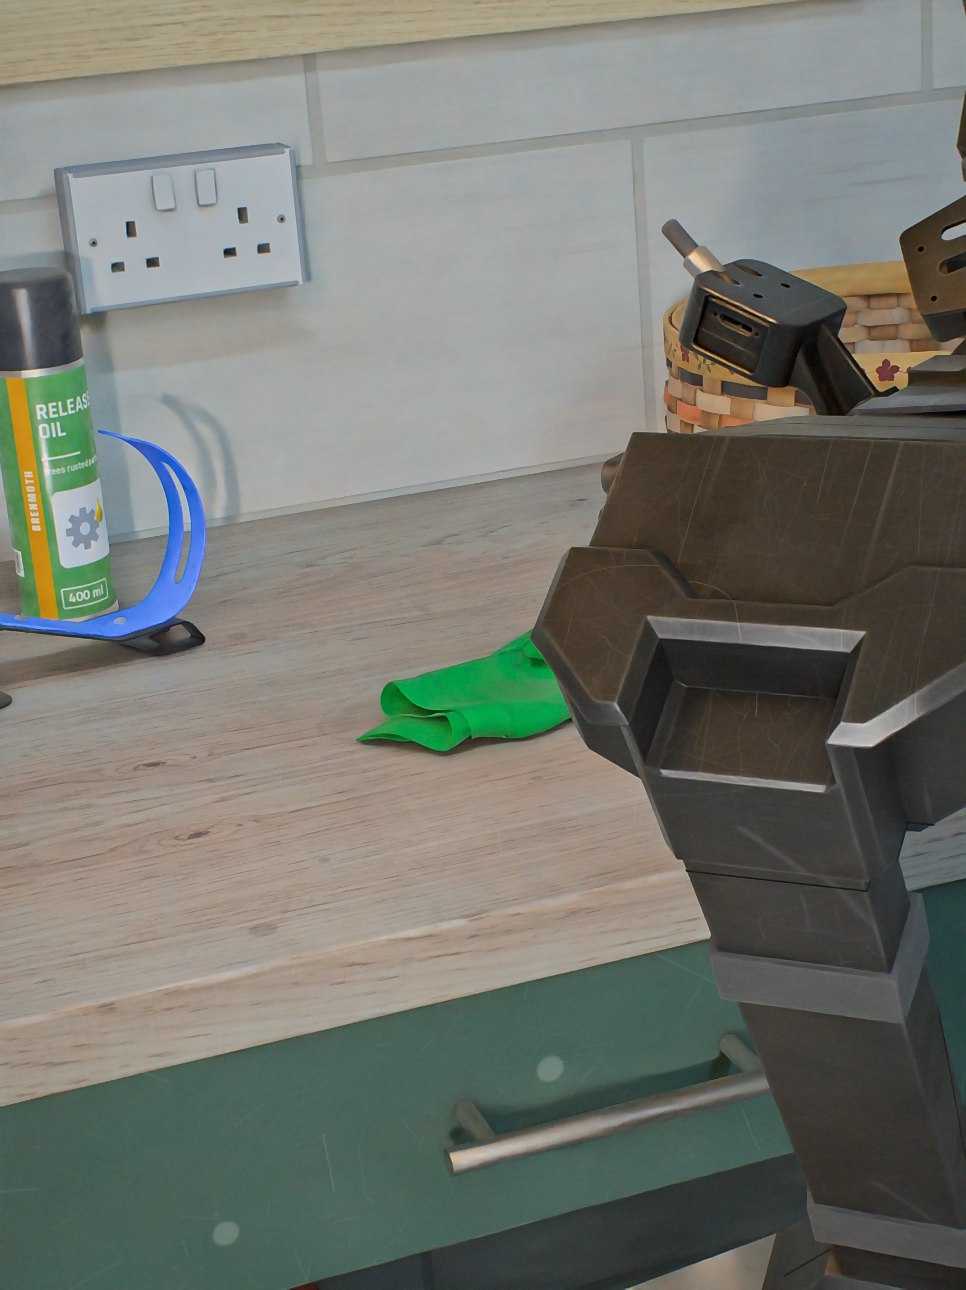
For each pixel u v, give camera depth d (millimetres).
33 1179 945
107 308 1436
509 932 953
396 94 1500
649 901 972
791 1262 669
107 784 1115
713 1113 1052
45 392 1309
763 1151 1068
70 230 1416
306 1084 976
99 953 940
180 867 1015
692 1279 941
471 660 1187
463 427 1583
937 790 478
